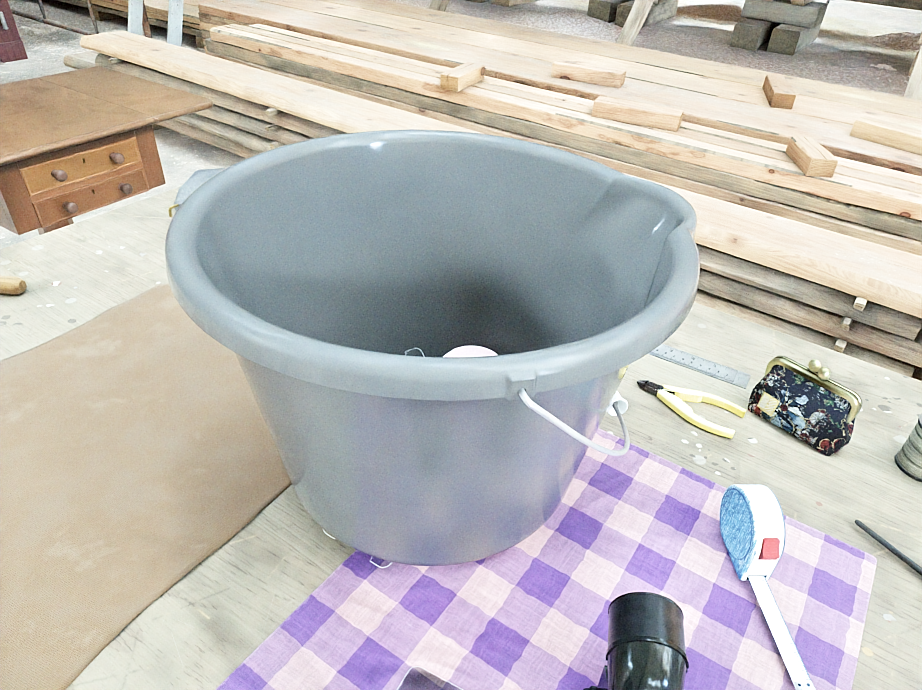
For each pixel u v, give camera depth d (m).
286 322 0.551
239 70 2.988
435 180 0.587
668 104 2.888
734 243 1.879
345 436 0.377
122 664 0.432
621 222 0.526
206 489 0.552
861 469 0.614
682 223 0.454
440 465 0.385
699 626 0.475
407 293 0.633
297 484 0.477
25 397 0.629
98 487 0.546
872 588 0.510
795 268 1.804
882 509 0.576
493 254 0.612
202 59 3.107
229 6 4.123
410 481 0.398
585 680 0.439
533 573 0.503
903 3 5.515
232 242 0.473
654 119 2.671
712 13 7.277
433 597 0.482
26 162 1.334
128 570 0.487
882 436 0.653
